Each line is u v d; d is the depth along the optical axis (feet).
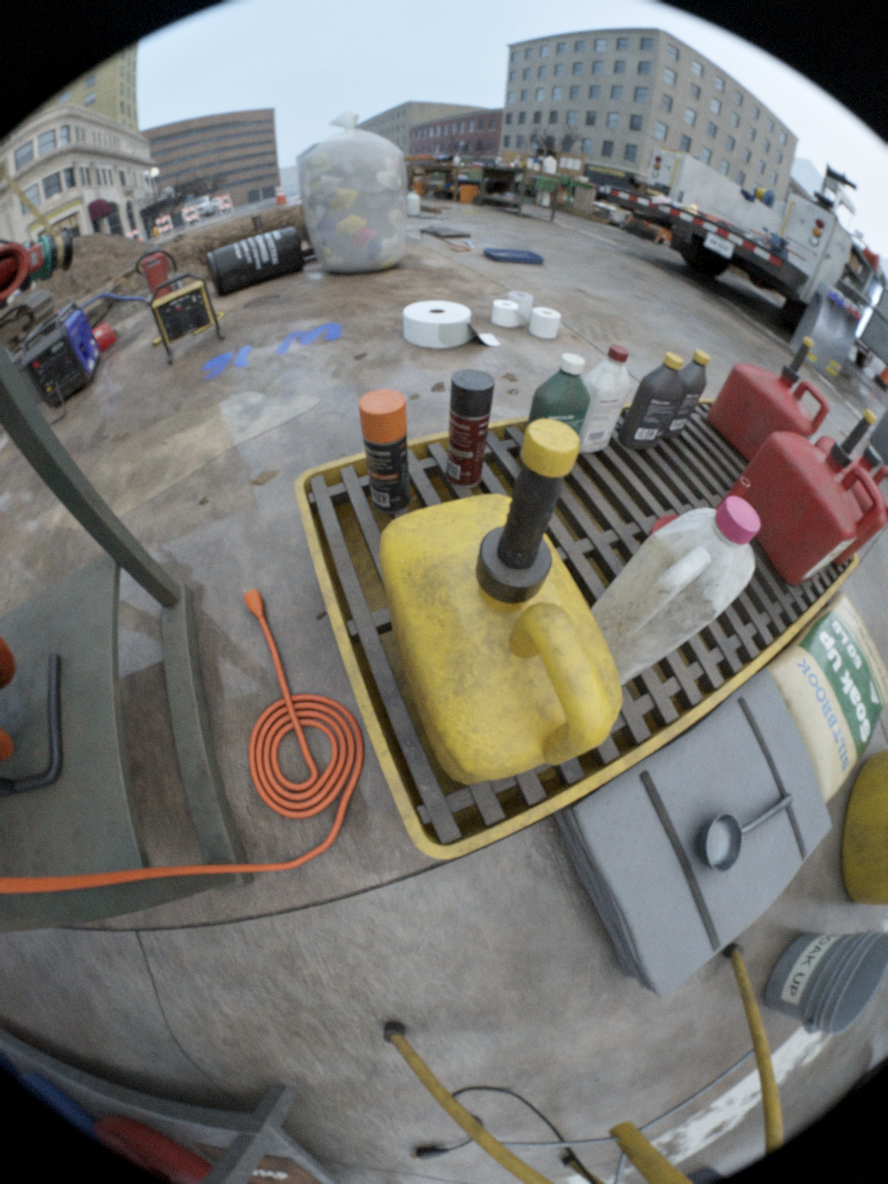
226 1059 0.907
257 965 1.325
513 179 12.034
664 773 1.566
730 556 0.998
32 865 0.848
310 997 1.265
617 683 1.000
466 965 1.419
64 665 1.359
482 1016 1.256
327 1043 1.109
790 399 1.976
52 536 2.586
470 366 3.710
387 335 4.071
